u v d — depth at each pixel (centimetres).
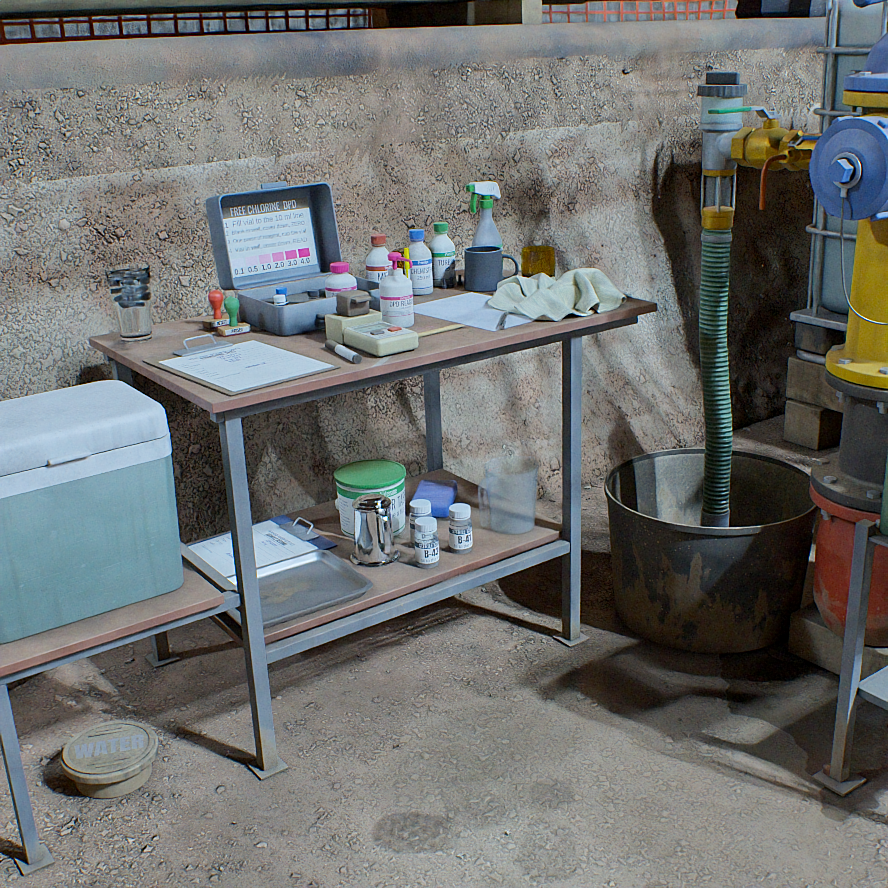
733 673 242.4
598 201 379.9
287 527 254.9
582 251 373.7
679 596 246.3
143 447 189.2
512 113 352.5
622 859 189.2
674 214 399.3
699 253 400.1
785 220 427.7
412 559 239.3
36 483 179.8
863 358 213.8
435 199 337.0
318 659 254.7
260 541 249.3
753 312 408.4
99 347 225.9
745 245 411.7
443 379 335.3
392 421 325.3
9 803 208.8
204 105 297.3
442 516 258.5
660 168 393.0
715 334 254.1
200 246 304.2
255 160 305.9
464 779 211.5
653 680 241.1
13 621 184.1
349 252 323.5
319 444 311.3
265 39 301.5
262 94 305.2
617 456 356.1
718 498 265.0
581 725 226.5
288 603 221.7
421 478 282.8
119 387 202.3
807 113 433.2
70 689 246.2
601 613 270.0
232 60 295.0
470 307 241.5
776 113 229.3
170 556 198.2
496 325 225.8
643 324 381.6
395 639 261.9
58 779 215.4
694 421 378.7
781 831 194.0
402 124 330.1
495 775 212.2
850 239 342.2
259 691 209.4
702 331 255.5
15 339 280.7
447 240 260.7
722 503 265.6
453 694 239.0
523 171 357.8
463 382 338.4
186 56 287.8
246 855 193.4
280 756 220.4
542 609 273.0
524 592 281.6
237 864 191.3
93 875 189.8
